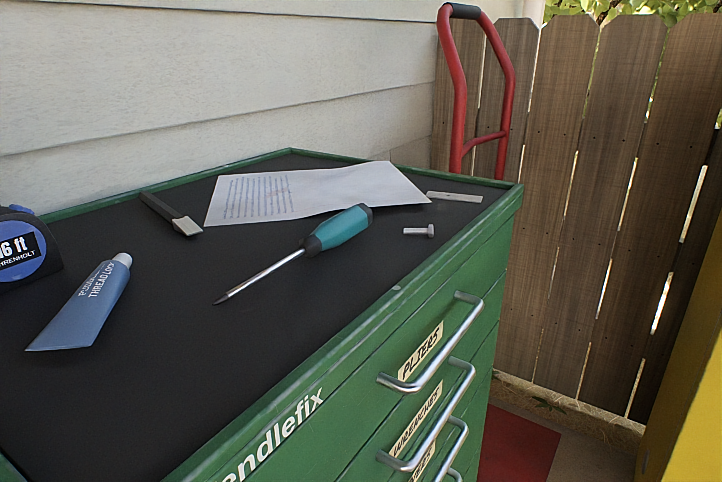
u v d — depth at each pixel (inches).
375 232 19.81
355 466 14.79
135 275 16.31
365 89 43.51
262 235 19.57
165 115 26.94
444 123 56.61
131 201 23.77
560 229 53.34
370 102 45.38
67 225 20.74
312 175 28.03
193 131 29.20
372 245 18.57
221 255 17.78
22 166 21.77
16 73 20.61
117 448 9.41
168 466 9.00
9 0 19.98
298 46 35.16
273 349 12.38
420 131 55.32
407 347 16.24
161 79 26.37
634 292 51.11
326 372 11.79
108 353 12.26
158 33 25.79
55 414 10.27
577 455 53.33
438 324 18.52
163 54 26.23
